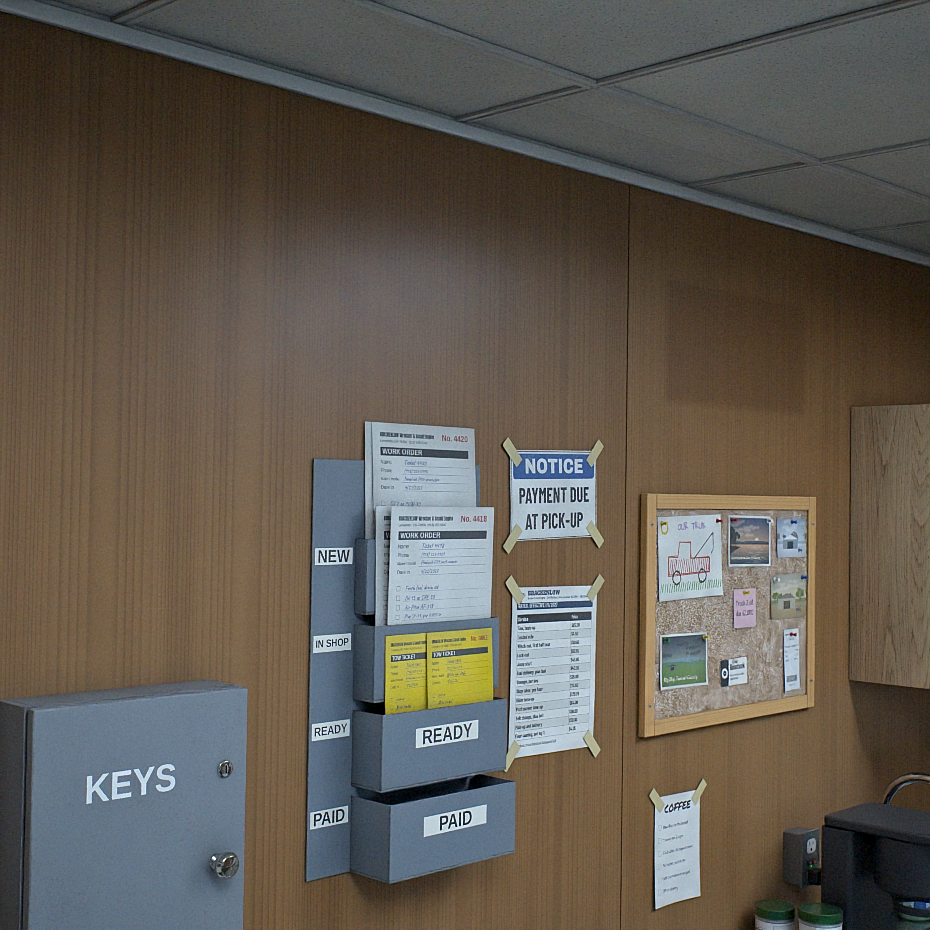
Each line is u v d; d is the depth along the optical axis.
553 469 2.332
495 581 2.232
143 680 1.768
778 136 2.253
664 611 2.531
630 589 2.481
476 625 2.128
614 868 2.442
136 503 1.763
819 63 1.876
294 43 1.827
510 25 1.746
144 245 1.775
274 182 1.923
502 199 2.252
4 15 1.642
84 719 1.606
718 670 2.651
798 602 2.853
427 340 2.129
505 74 1.946
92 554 1.718
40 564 1.668
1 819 1.606
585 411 2.396
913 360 3.248
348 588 2.007
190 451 1.821
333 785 1.984
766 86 1.983
